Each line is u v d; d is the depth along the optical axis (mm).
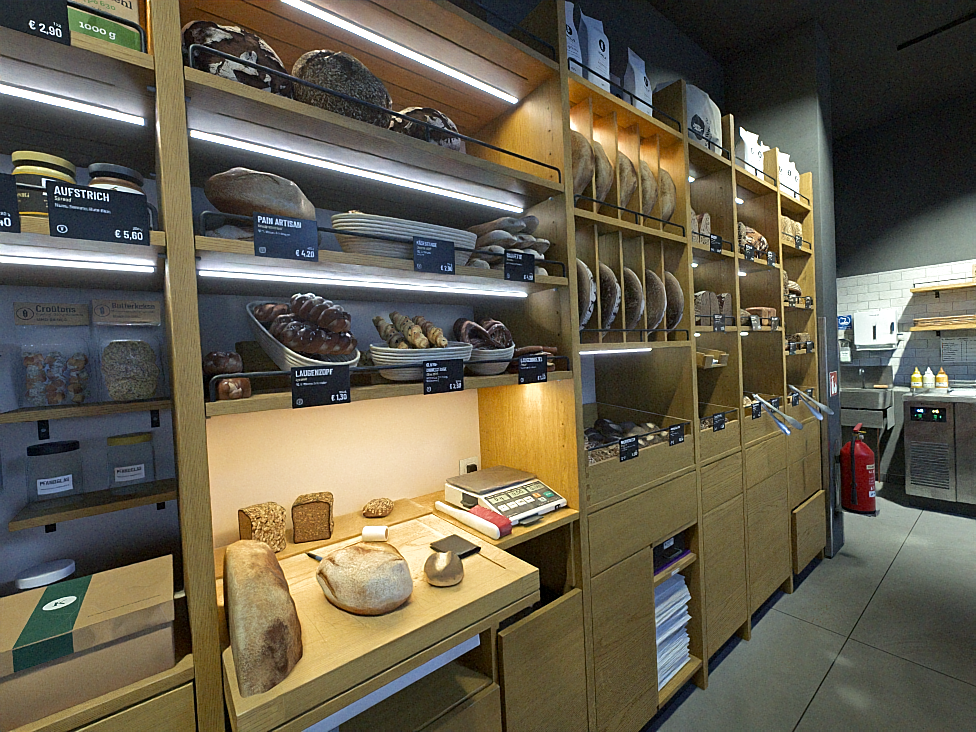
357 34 1021
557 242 1231
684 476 1590
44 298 886
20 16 550
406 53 1082
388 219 867
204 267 785
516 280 1080
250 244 712
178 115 652
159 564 772
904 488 3777
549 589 1332
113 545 948
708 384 2009
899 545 2750
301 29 998
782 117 2693
